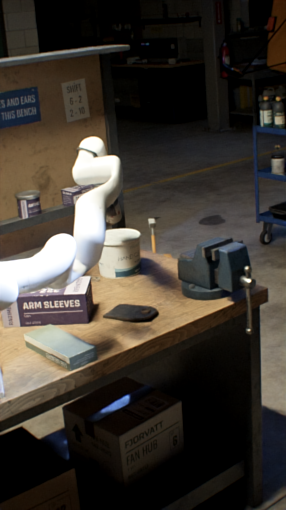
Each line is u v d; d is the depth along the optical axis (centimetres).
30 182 253.3
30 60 228.3
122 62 1158.8
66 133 258.4
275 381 349.5
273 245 538.3
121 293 240.7
